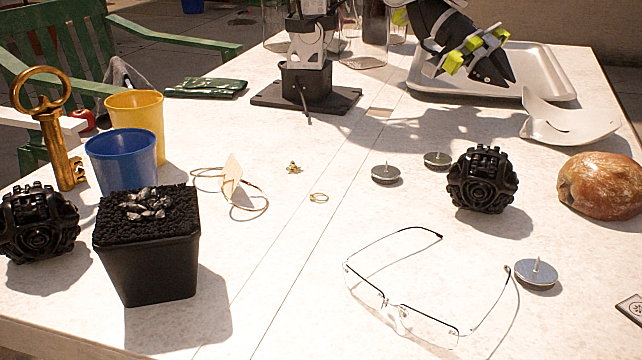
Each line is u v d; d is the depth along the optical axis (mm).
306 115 856
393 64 1164
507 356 421
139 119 668
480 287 495
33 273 517
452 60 786
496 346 430
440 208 622
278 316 462
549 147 773
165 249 441
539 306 472
